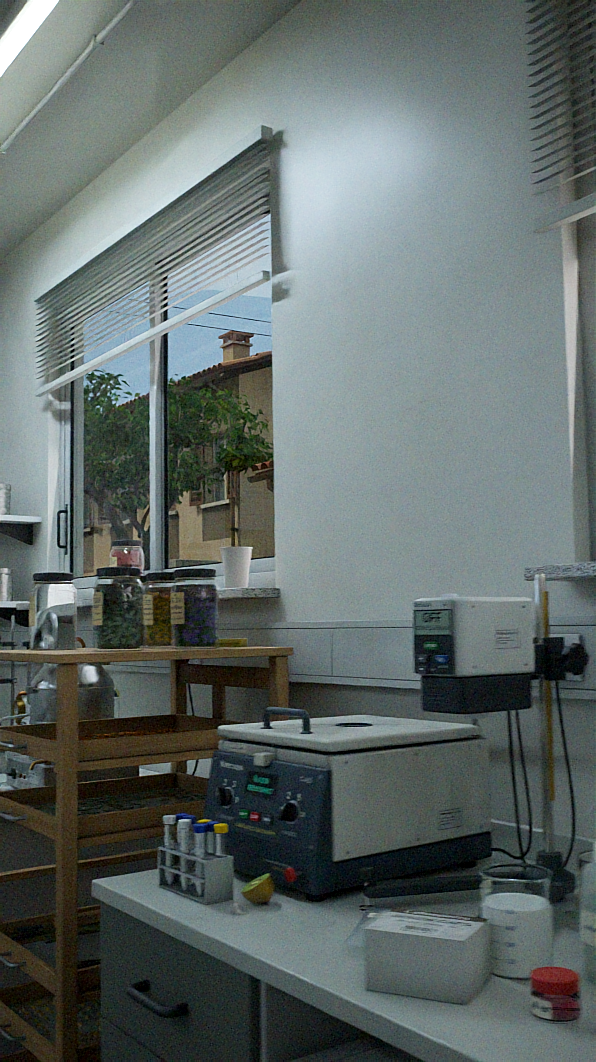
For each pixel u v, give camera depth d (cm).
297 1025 145.0
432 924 127.1
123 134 344.9
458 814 183.9
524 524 201.4
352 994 124.1
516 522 203.2
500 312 208.8
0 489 405.2
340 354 252.3
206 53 296.7
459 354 218.1
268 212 297.0
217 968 149.2
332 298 255.9
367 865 170.3
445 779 182.7
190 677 272.0
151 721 269.2
